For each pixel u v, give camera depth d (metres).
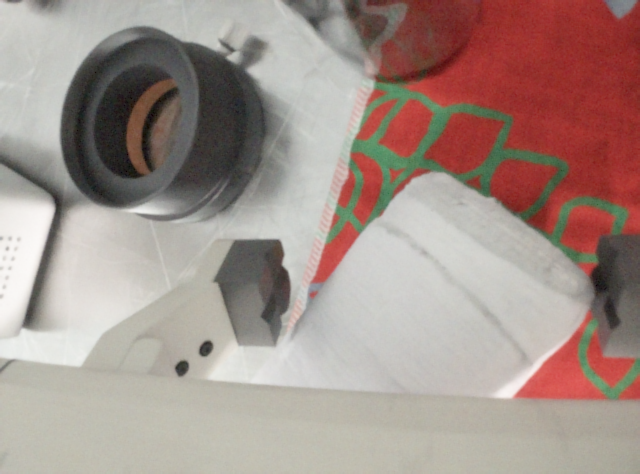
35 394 0.072
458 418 0.054
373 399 0.059
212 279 0.101
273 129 0.146
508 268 0.077
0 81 0.210
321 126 0.139
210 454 0.058
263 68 0.147
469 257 0.079
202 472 0.056
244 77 0.145
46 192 0.187
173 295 0.099
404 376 0.085
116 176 0.144
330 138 0.138
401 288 0.086
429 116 0.123
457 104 0.119
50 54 0.193
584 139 0.105
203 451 0.058
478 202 0.084
